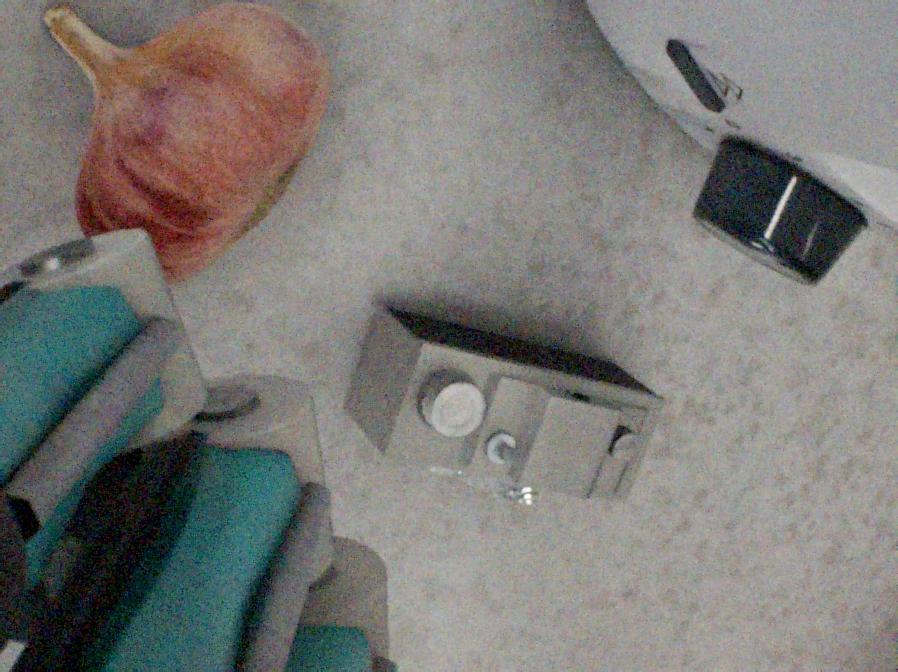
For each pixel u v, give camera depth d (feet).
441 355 0.988
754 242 0.918
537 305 1.118
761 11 0.772
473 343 1.031
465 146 1.050
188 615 0.205
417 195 1.049
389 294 1.067
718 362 1.201
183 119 0.806
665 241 1.142
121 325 0.219
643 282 1.147
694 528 1.251
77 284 0.221
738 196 0.923
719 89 0.892
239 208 0.851
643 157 1.110
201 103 0.810
